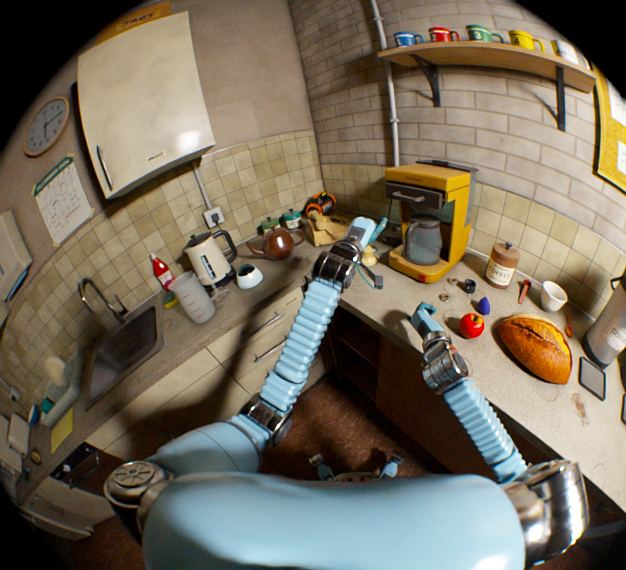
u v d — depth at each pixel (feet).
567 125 0.619
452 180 1.413
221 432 0.894
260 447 1.056
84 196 1.513
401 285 2.275
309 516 0.310
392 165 2.812
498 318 1.742
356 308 2.132
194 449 0.706
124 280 2.627
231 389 2.988
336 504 0.343
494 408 1.242
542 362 1.140
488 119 1.339
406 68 1.475
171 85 1.047
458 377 1.059
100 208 1.827
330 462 3.592
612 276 0.967
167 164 1.701
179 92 1.175
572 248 1.361
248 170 3.164
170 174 2.363
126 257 2.499
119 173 1.310
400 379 2.477
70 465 1.209
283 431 1.237
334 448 3.781
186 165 2.451
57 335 1.856
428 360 1.305
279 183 3.671
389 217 3.501
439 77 1.323
